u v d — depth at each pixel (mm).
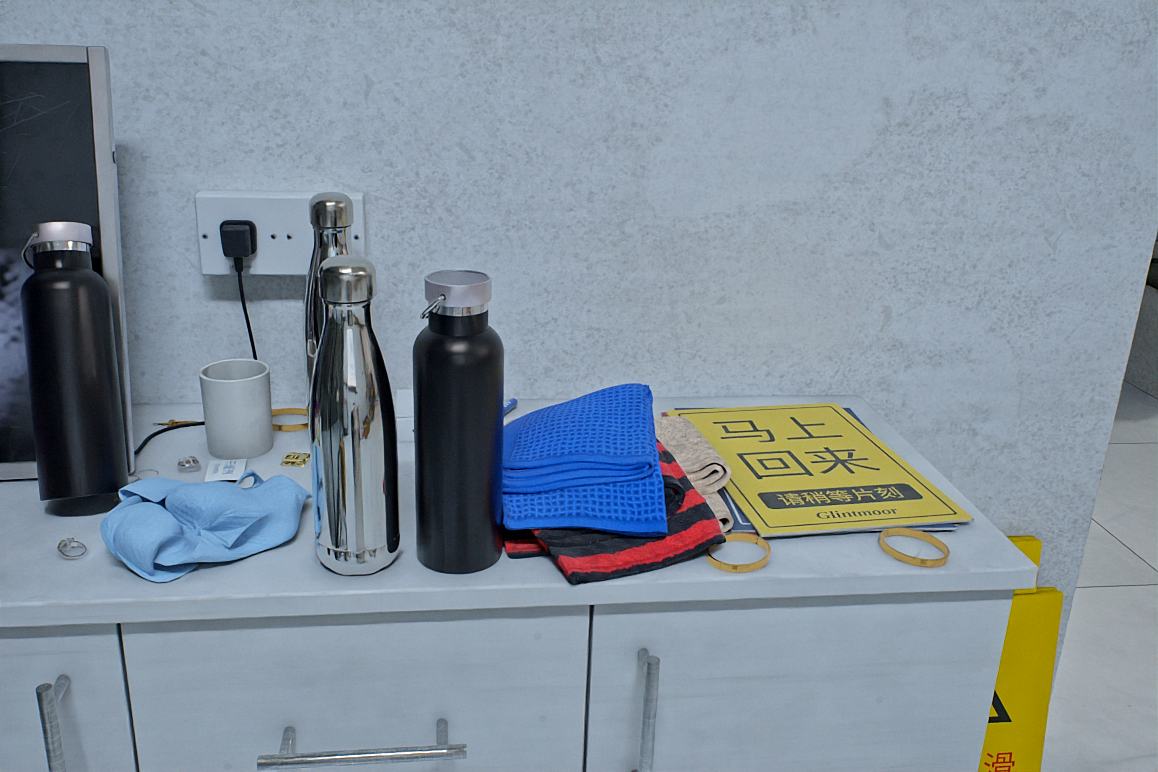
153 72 1081
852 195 1218
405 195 1155
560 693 915
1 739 862
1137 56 1203
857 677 948
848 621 926
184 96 1092
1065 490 1396
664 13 1122
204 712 877
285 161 1127
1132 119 1228
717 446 1116
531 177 1165
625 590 872
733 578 882
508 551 902
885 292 1265
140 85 1084
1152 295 3688
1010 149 1222
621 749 944
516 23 1107
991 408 1339
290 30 1083
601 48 1127
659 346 1254
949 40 1170
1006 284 1281
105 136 981
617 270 1215
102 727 870
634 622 899
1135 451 3224
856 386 1304
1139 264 1294
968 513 1009
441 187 1157
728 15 1131
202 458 1065
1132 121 1229
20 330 989
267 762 851
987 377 1323
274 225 1116
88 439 921
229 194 1104
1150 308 3699
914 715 971
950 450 1353
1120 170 1248
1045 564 1433
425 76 1115
